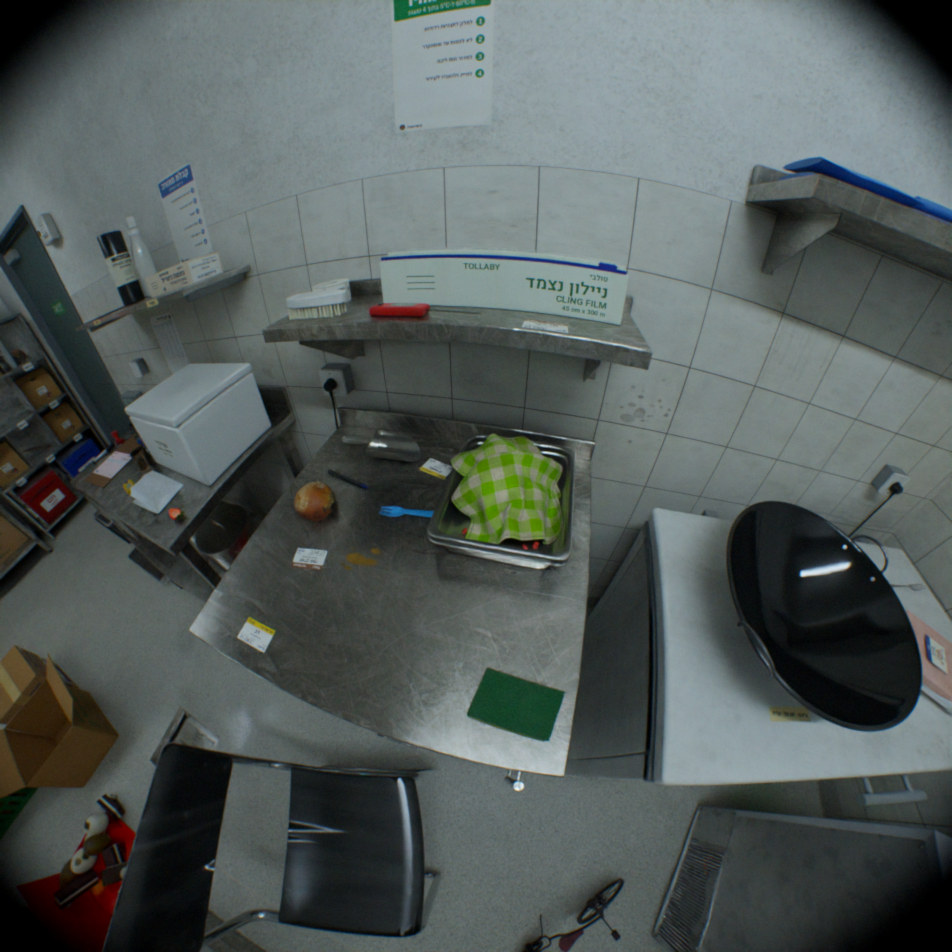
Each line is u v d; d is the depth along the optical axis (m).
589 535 0.704
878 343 0.434
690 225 0.473
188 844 0.318
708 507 0.930
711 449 0.799
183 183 0.573
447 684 0.484
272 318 0.868
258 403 0.954
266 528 0.718
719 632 0.545
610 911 0.541
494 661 0.513
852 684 0.337
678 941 0.427
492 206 0.564
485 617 0.575
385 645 0.533
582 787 0.889
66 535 1.654
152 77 0.364
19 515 1.477
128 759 0.770
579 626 0.553
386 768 0.963
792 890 0.292
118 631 1.200
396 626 0.561
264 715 1.061
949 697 0.276
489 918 0.558
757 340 0.570
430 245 0.653
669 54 0.272
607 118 0.382
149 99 0.401
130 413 0.745
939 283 0.300
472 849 0.739
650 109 0.347
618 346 0.482
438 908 0.582
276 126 0.471
